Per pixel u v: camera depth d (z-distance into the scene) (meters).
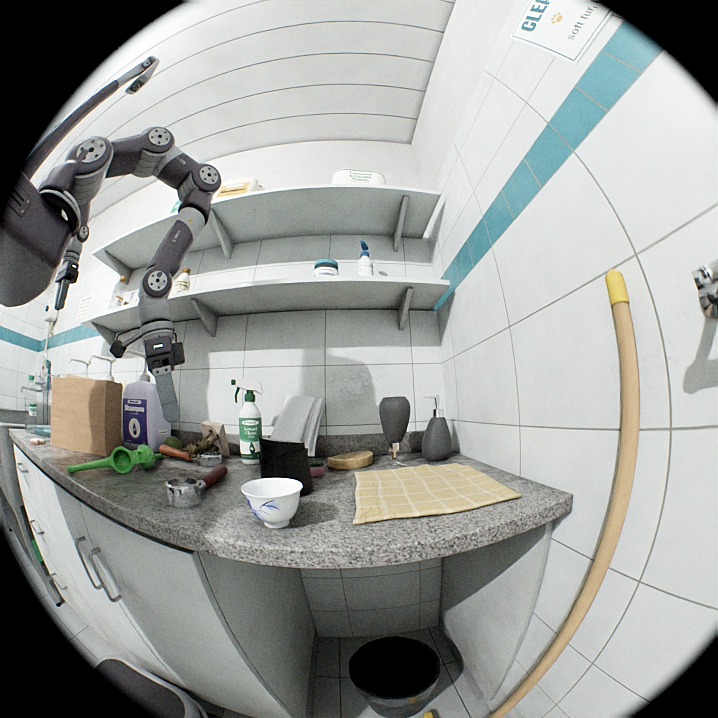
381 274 0.873
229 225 0.688
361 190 0.651
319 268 0.687
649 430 0.159
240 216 0.660
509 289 0.440
